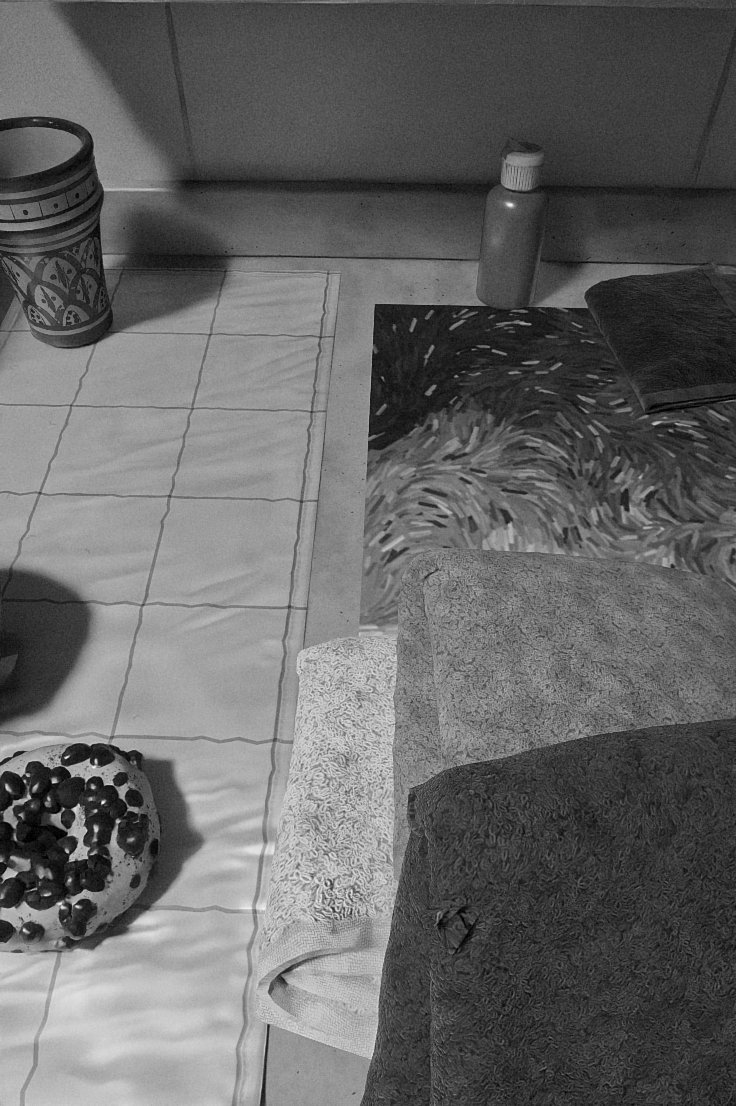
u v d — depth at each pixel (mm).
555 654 321
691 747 268
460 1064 243
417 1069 265
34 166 502
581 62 510
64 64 521
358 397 509
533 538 437
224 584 421
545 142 549
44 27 505
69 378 520
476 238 585
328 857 294
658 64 510
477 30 499
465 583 334
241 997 304
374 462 471
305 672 352
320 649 361
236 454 478
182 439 486
